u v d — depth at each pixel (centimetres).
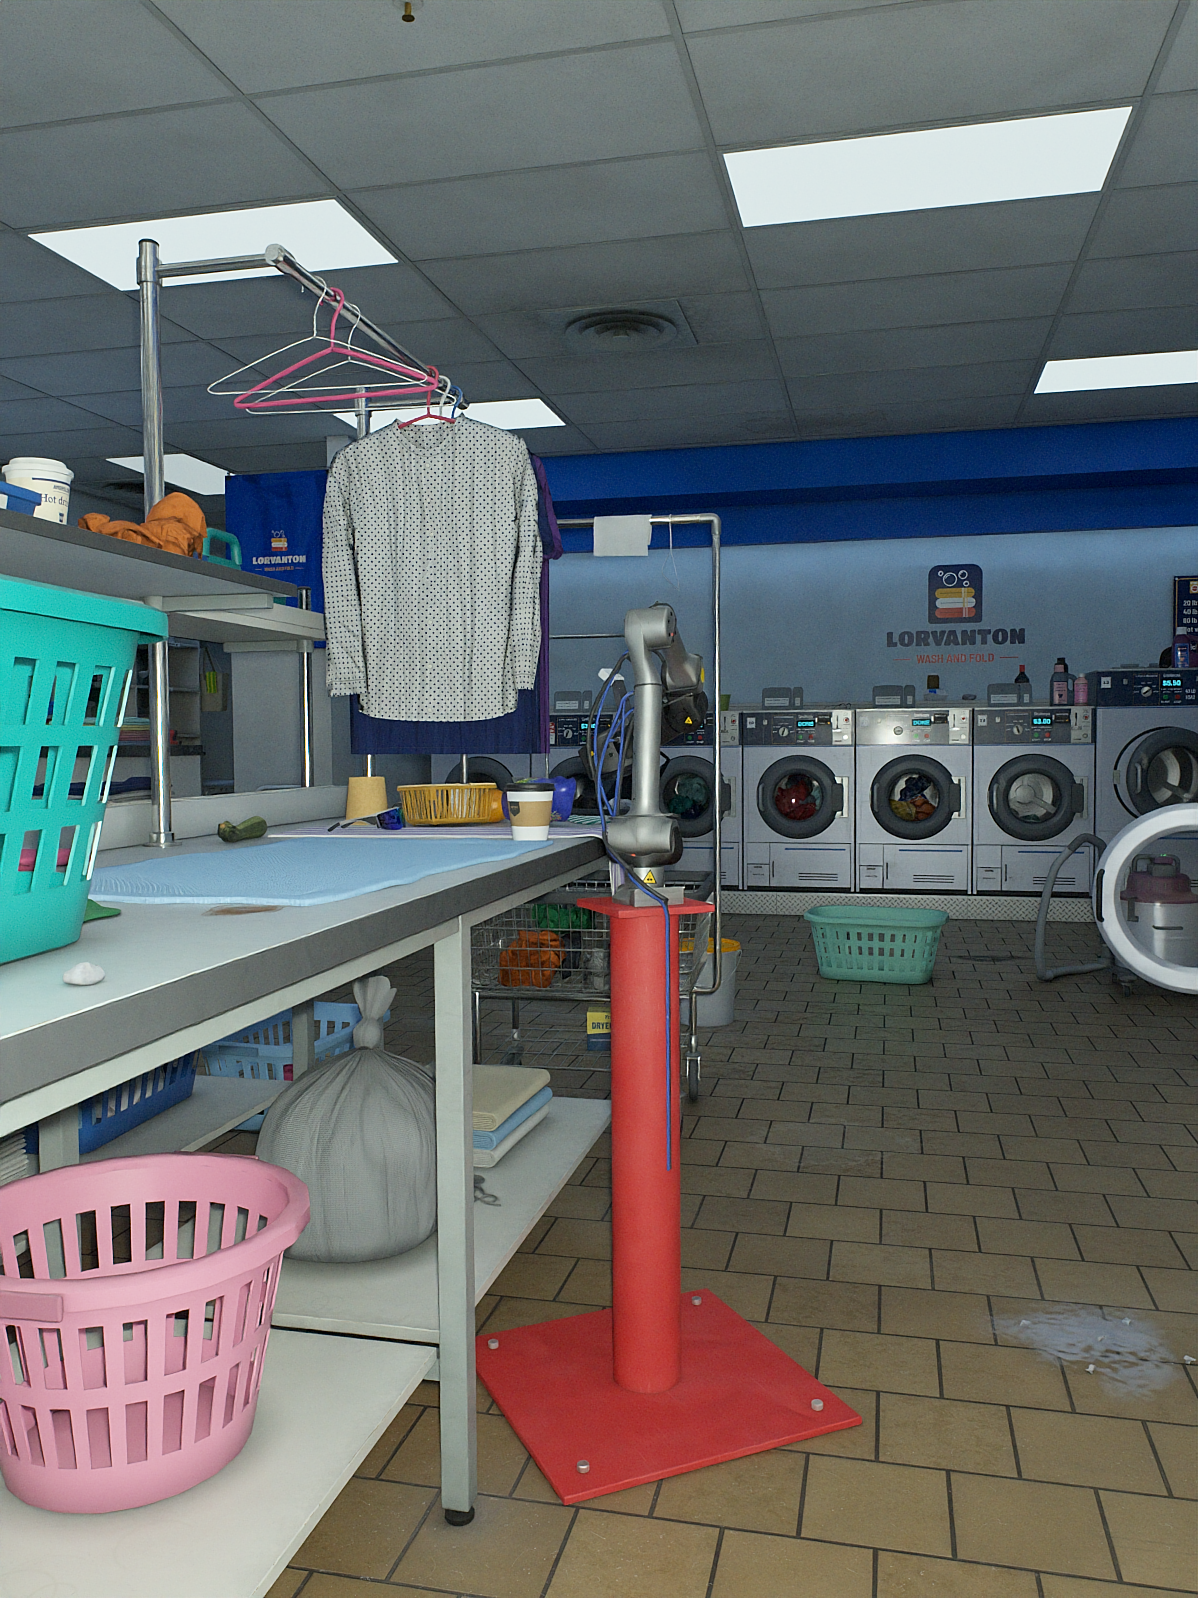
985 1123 344.5
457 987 165.5
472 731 274.4
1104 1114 351.9
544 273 472.2
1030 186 399.6
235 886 145.5
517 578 261.7
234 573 188.2
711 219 424.4
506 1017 481.7
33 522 144.0
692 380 613.9
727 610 914.9
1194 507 734.4
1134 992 520.1
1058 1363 212.0
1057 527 752.3
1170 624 846.2
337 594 270.7
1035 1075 393.2
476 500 262.8
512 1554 163.2
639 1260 200.0
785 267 468.0
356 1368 162.6
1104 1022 465.7
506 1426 193.7
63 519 164.8
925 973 540.8
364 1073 203.6
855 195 405.2
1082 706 714.7
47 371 591.2
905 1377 207.7
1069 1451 185.8
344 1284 187.8
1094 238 443.0
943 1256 256.2
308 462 786.5
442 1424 168.8
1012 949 628.3
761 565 907.8
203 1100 285.5
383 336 238.9
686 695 224.6
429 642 267.1
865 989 530.5
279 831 242.5
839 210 416.6
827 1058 416.1
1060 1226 271.4
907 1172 306.0
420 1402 201.0
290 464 791.8
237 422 687.5
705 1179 302.2
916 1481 178.6
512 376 604.9
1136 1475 179.6
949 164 383.8
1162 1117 348.7
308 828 244.6
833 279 480.6
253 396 636.3
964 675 878.5
